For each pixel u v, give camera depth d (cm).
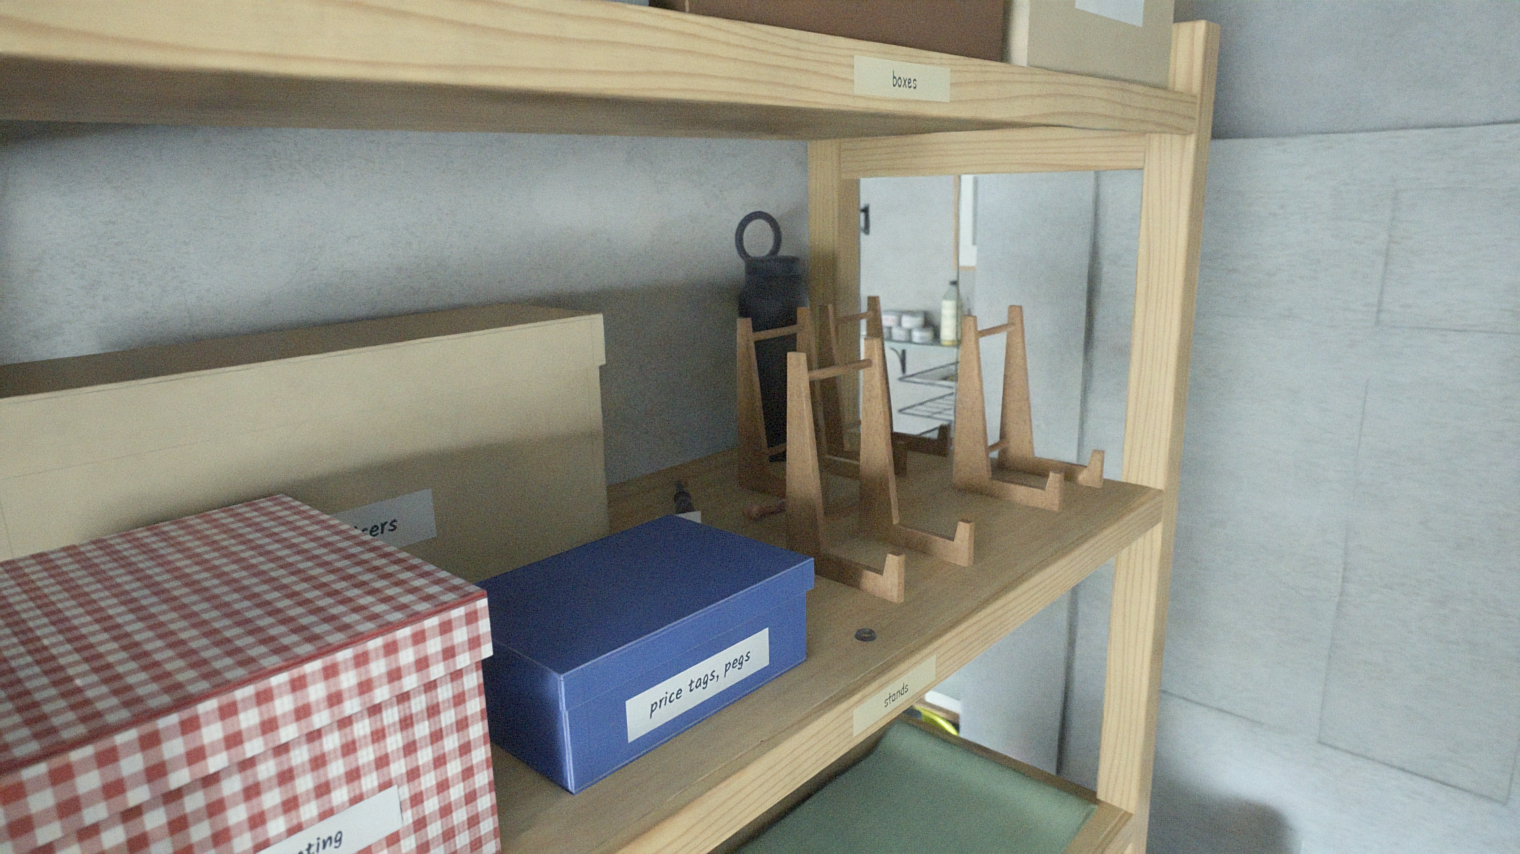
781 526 83.7
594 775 47.7
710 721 53.3
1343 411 161.5
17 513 47.9
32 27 23.3
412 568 42.2
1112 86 68.7
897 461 96.5
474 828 41.5
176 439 52.3
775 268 98.4
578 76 35.0
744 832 98.6
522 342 67.9
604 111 63.0
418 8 30.2
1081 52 68.2
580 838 43.9
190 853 32.8
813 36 44.2
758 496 92.0
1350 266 156.6
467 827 41.2
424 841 39.7
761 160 110.3
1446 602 158.0
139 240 65.8
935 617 65.2
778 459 102.7
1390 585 163.0
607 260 96.0
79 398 48.8
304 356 56.8
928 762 108.1
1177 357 87.7
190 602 39.2
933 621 64.7
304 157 73.0
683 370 106.2
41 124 61.0
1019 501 87.7
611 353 98.2
